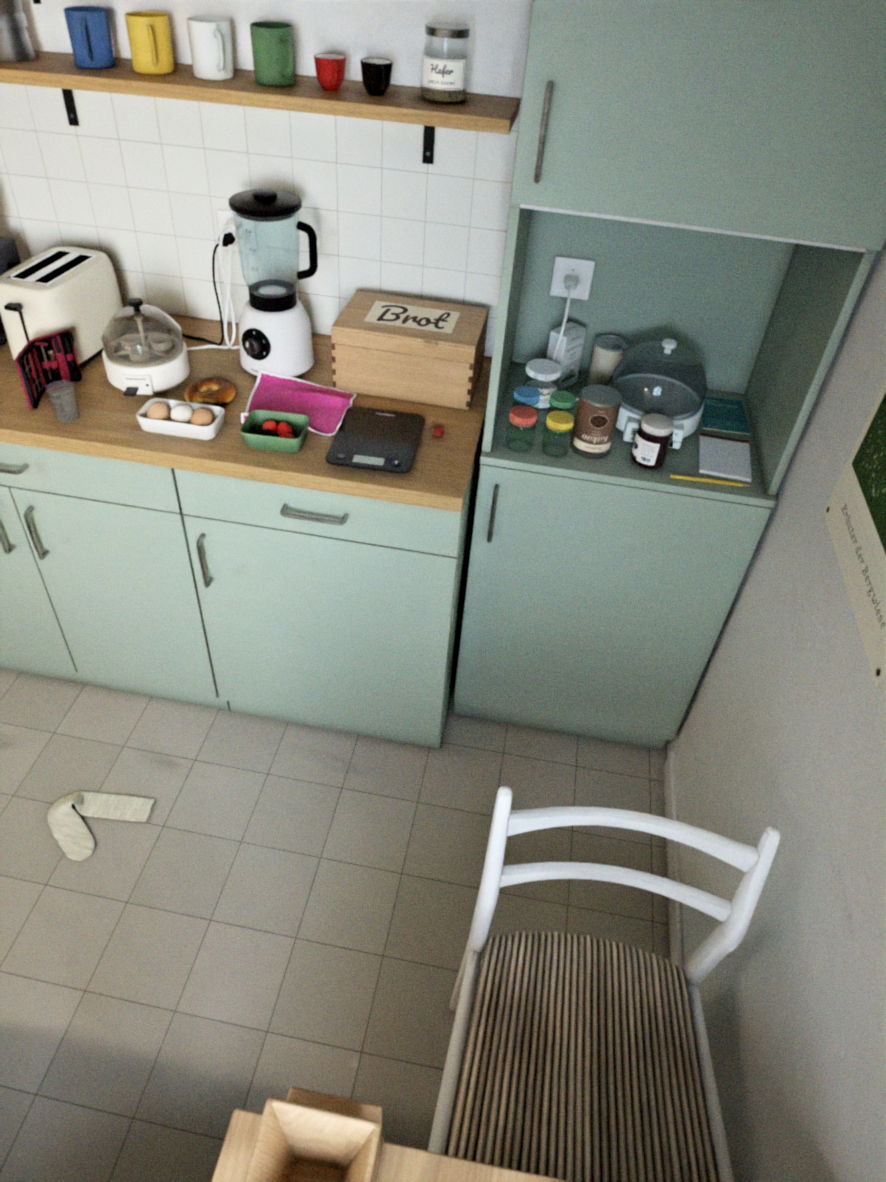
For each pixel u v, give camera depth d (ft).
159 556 5.897
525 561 5.871
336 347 5.633
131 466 5.367
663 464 5.404
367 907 6.041
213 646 6.484
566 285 5.725
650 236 5.569
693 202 4.086
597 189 4.125
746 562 5.535
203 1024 5.363
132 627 6.502
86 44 4.889
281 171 5.713
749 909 3.767
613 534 5.573
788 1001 3.833
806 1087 3.490
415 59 5.128
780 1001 3.925
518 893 6.198
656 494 5.296
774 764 4.561
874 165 3.831
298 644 6.286
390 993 5.591
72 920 5.819
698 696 6.503
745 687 5.324
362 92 4.996
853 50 3.546
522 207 4.306
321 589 5.835
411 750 7.124
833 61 3.586
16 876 6.034
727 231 4.207
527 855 6.441
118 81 4.907
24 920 5.793
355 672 6.393
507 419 5.706
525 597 6.107
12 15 4.989
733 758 5.328
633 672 6.446
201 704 7.325
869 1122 2.940
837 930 3.465
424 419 5.524
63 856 6.179
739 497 5.197
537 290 5.961
